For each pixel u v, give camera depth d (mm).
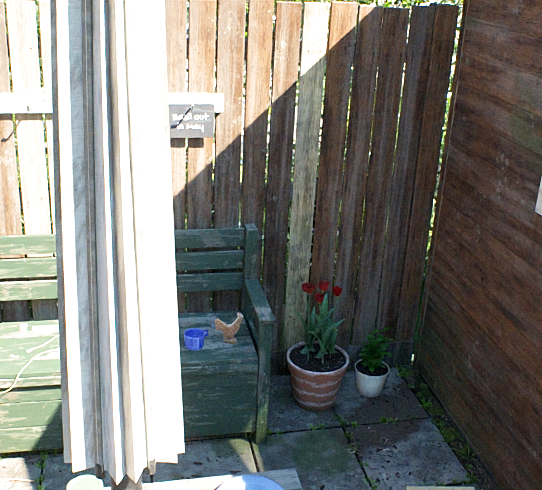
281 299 3572
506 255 2908
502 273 2938
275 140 3246
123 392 1228
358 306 3684
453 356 3401
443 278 3482
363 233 3527
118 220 1110
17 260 3098
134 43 1039
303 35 3089
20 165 3045
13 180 3062
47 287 3175
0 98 2900
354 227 3503
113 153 1083
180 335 3173
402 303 3738
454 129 3309
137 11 1029
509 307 2895
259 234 3409
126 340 1172
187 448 3164
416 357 3826
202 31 2994
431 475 3075
